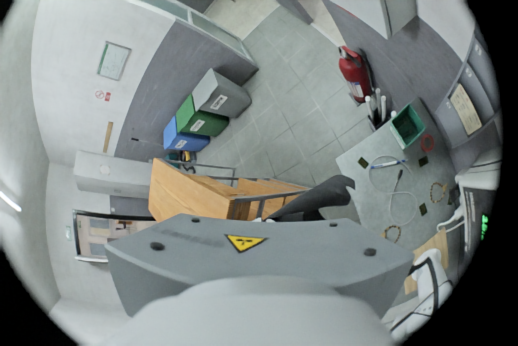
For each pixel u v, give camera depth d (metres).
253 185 1.274
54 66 0.996
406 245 0.275
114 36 1.189
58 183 2.093
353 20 0.472
